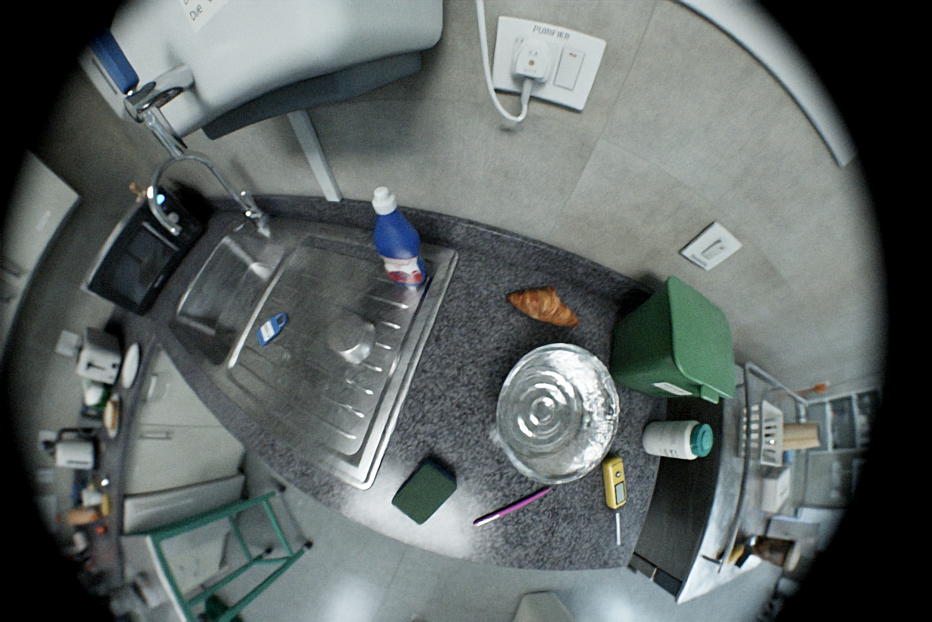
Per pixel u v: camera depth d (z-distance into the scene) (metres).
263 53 0.051
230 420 0.323
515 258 0.443
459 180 0.335
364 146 0.312
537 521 0.263
